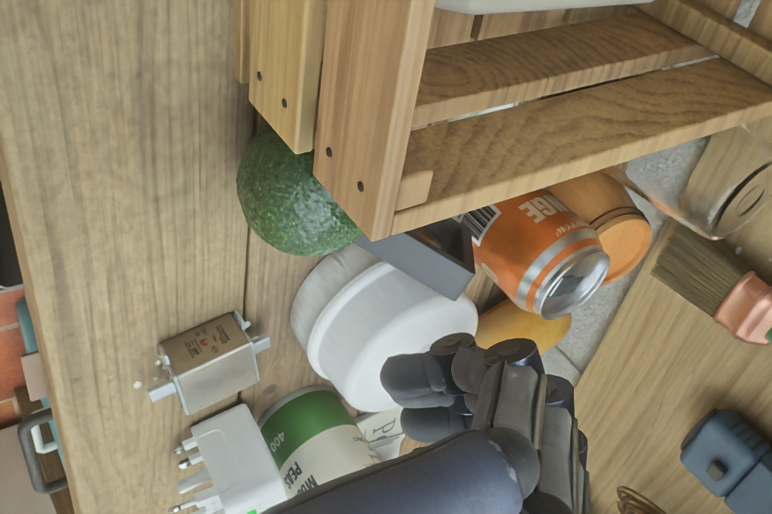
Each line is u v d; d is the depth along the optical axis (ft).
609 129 1.113
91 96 1.032
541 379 0.561
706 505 2.169
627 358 2.278
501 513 0.441
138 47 1.023
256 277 1.480
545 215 1.424
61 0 0.926
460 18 1.289
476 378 0.590
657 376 2.196
